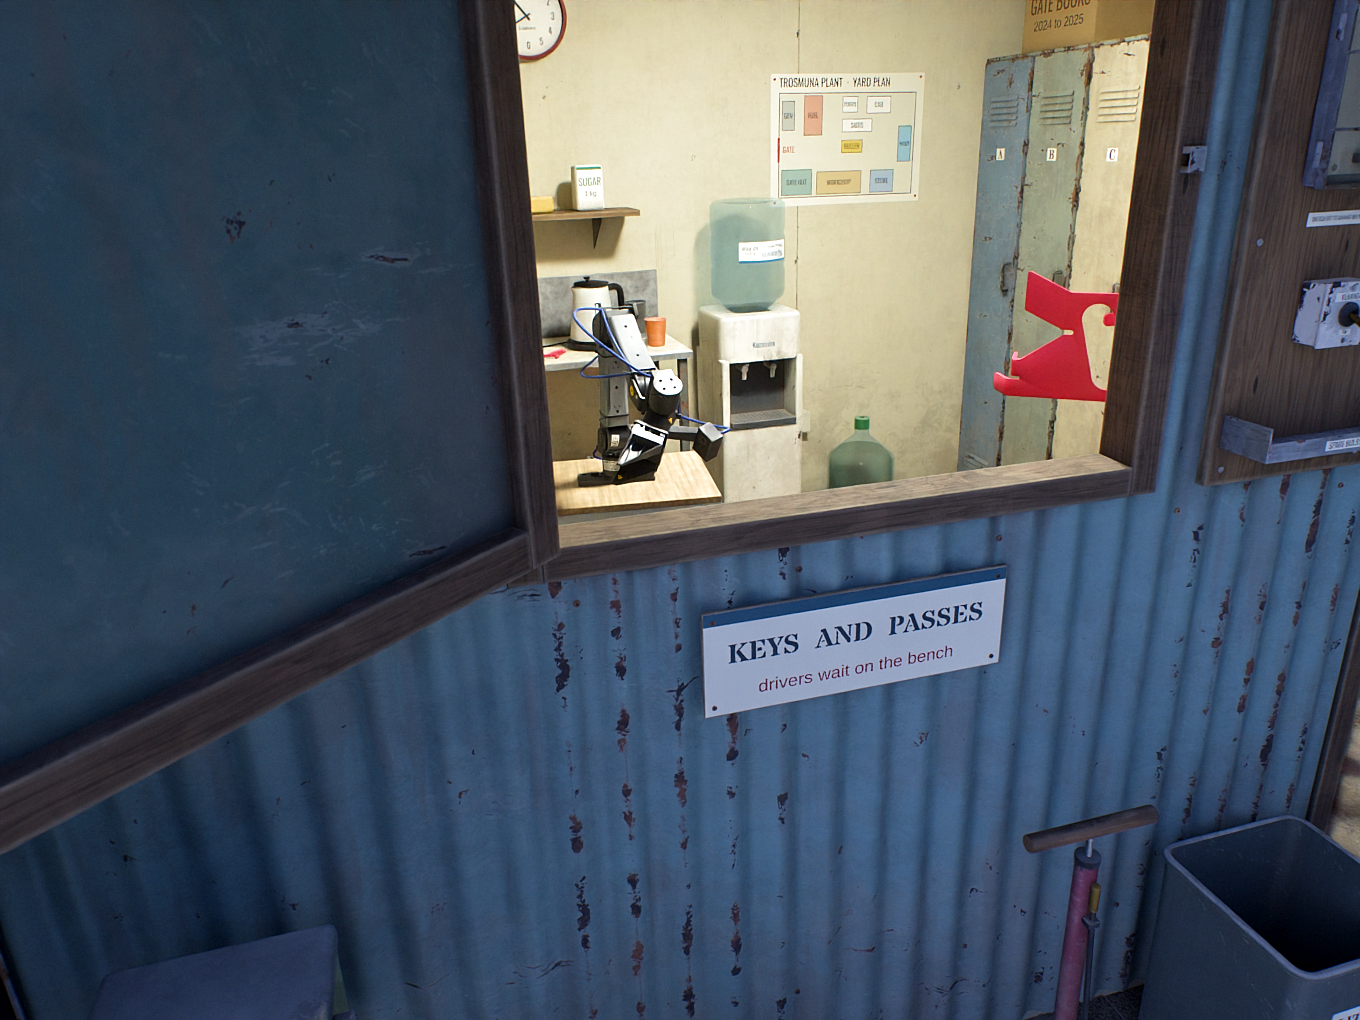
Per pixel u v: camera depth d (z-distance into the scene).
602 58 3.311
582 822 1.334
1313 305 1.331
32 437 0.680
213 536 0.806
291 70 0.794
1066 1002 1.532
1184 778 1.658
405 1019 1.378
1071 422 3.431
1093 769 1.598
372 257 0.891
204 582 0.807
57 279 0.676
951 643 1.397
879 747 1.436
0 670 0.688
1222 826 1.725
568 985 1.440
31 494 0.685
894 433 4.121
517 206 0.994
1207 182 1.276
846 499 1.309
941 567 1.367
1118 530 1.428
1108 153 3.086
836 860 1.497
